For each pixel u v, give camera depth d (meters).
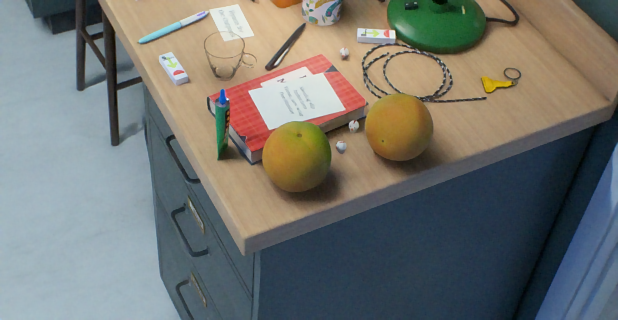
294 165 1.280
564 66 1.577
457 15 1.600
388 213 1.463
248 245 1.298
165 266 2.097
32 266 2.303
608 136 1.603
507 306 1.989
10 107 2.670
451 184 1.495
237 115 1.397
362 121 1.453
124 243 2.371
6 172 2.503
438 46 1.562
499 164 1.525
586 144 1.625
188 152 1.412
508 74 1.553
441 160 1.408
